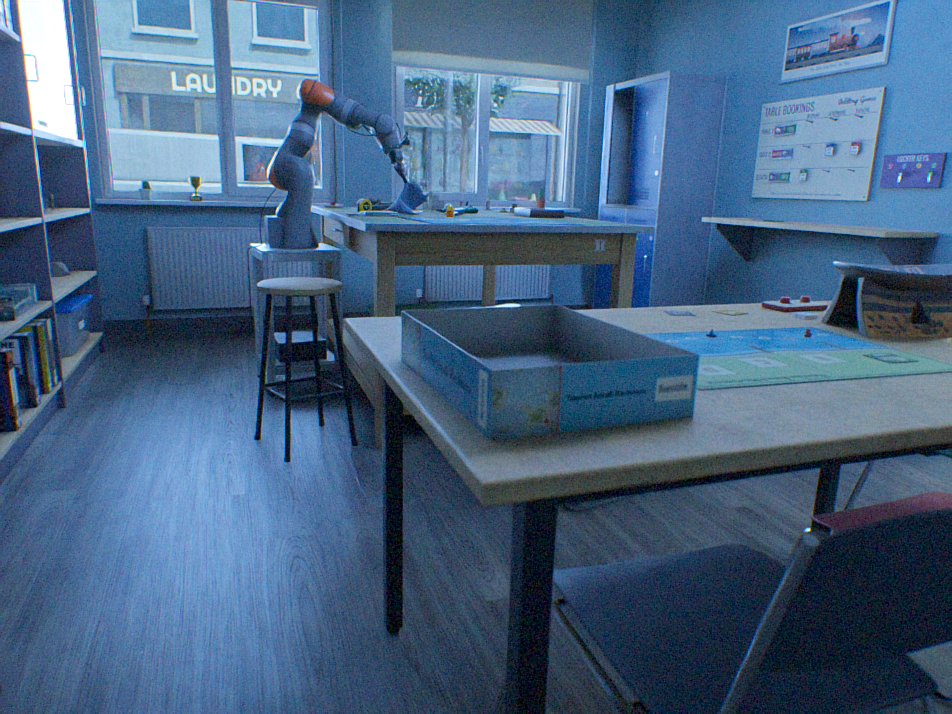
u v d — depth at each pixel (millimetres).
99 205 4424
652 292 4670
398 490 1538
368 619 1671
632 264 2939
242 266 4764
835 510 2331
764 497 2416
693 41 4806
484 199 5361
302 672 1483
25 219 2769
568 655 1563
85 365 3714
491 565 1927
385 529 1557
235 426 2961
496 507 2279
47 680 1438
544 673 824
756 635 603
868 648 654
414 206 3491
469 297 5390
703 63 4719
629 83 4775
